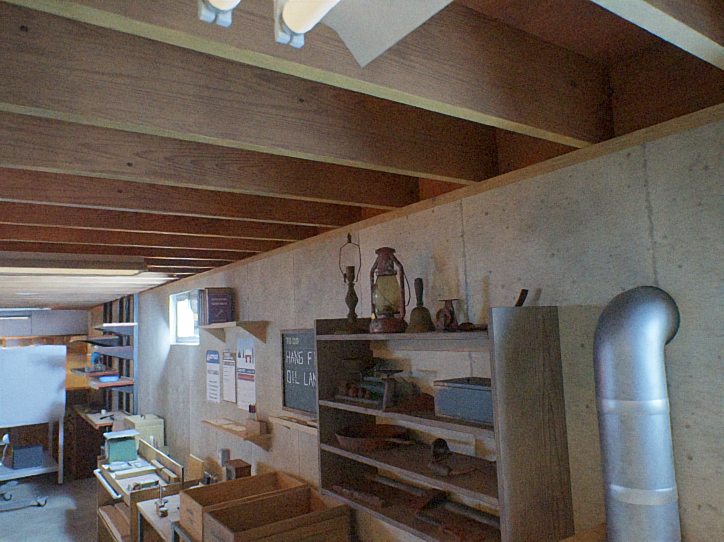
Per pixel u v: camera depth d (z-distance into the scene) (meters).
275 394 2.918
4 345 7.998
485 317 1.681
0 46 1.014
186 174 1.602
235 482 2.642
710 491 1.146
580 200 1.416
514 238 1.594
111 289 5.190
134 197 1.900
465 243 1.760
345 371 2.091
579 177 1.420
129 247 3.023
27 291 5.144
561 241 1.461
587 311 1.393
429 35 1.089
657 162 1.253
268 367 2.999
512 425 1.316
